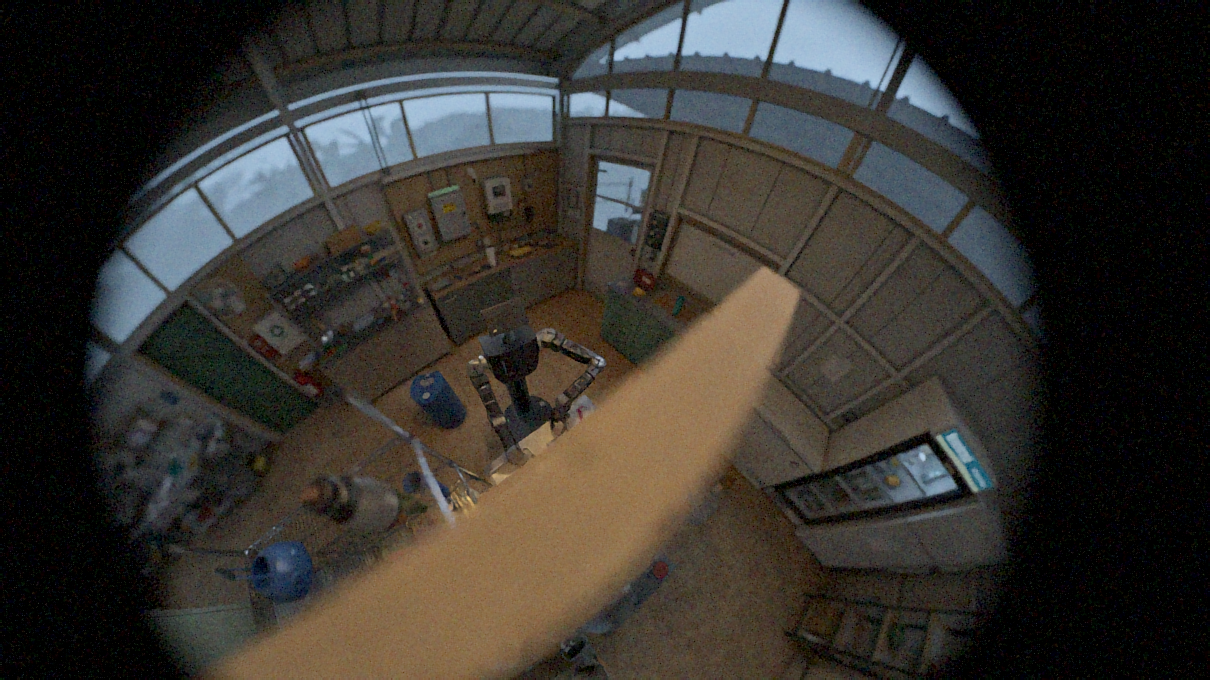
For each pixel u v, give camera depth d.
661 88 1.028
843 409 1.330
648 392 0.194
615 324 2.625
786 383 1.755
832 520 1.260
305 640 0.064
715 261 1.825
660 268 2.285
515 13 0.611
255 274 1.011
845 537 1.109
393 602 0.097
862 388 1.151
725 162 1.170
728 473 2.099
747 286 0.321
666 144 1.373
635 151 1.623
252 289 1.026
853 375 1.190
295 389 1.947
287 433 2.071
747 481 2.039
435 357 2.659
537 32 0.851
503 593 0.110
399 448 2.148
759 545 1.659
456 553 0.121
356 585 0.098
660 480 0.153
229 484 1.276
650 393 0.193
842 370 1.261
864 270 0.830
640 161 1.640
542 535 0.132
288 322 1.386
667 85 0.965
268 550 0.284
